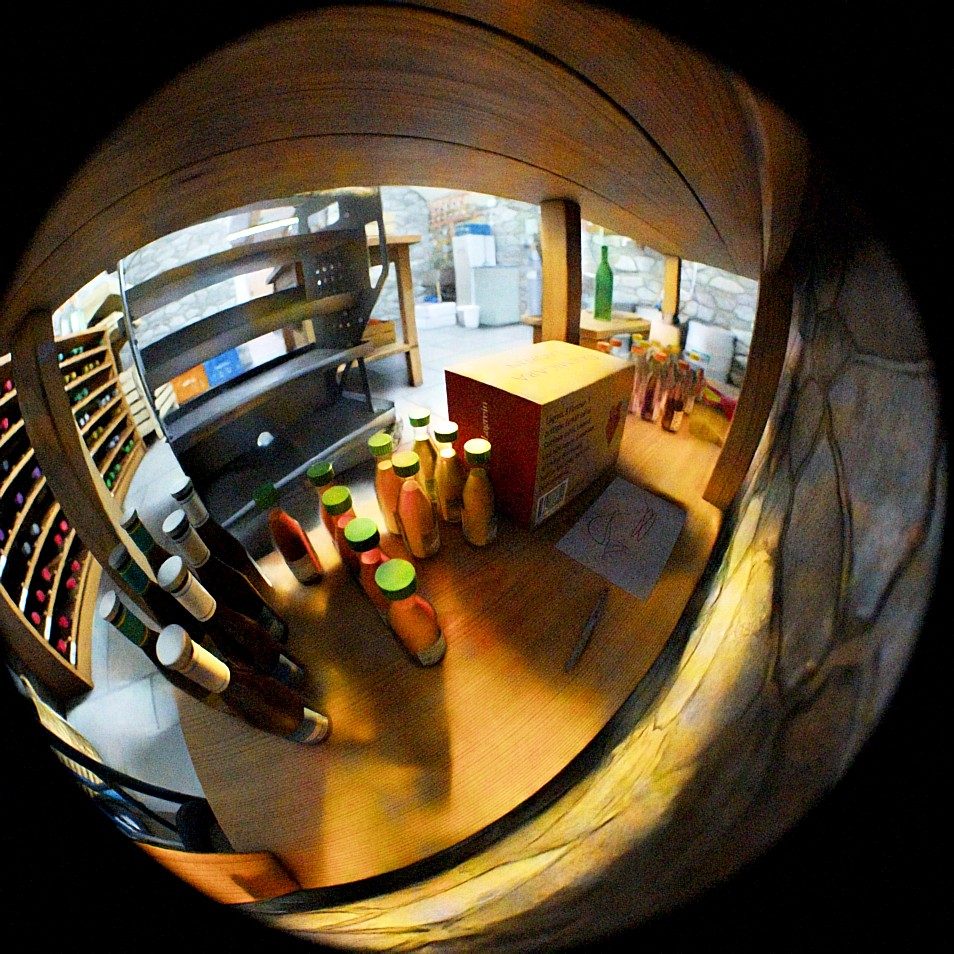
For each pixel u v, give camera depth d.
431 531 0.422
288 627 0.360
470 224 2.453
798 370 0.257
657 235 0.603
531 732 0.247
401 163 0.254
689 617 0.414
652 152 0.145
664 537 0.443
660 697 0.242
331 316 0.910
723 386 1.030
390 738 0.247
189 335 0.623
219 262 0.410
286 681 0.259
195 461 0.766
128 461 1.095
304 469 0.760
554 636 0.342
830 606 0.053
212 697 0.202
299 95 0.061
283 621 0.367
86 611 0.372
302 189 0.262
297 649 0.333
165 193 0.090
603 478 0.581
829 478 0.103
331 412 1.109
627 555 0.427
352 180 0.284
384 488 0.438
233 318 0.733
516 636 0.349
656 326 0.922
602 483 0.569
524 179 0.340
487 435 0.464
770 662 0.084
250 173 0.154
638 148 0.148
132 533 0.217
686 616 0.447
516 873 0.069
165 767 0.173
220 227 1.795
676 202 0.278
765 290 0.240
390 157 0.229
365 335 1.417
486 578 0.424
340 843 0.123
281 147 0.129
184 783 0.168
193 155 0.066
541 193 0.416
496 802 0.181
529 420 0.382
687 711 0.148
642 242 0.804
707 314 1.542
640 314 1.680
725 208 0.204
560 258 0.530
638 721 0.239
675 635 0.427
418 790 0.196
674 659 0.315
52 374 0.094
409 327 1.393
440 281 3.254
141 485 1.053
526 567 0.434
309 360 0.908
